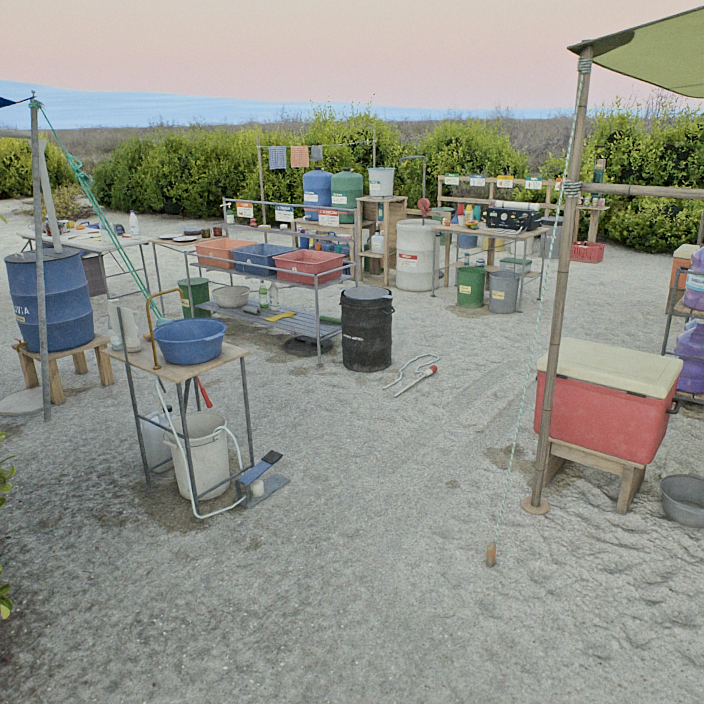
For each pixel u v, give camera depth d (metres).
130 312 2.509
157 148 11.971
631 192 2.164
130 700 1.881
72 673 1.976
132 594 2.324
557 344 2.490
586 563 2.448
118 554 2.547
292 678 1.956
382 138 12.814
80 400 4.020
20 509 2.858
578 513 2.767
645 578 2.356
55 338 3.861
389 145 12.750
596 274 7.120
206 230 5.363
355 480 3.064
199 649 2.072
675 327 5.245
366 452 3.325
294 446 3.400
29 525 2.740
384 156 12.977
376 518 2.764
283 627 2.162
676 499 2.841
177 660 2.028
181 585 2.370
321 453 3.323
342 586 2.355
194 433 3.060
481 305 5.924
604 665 1.976
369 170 6.446
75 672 1.980
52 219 3.823
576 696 1.869
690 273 3.488
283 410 3.834
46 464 3.248
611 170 9.864
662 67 2.554
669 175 9.493
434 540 2.609
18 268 3.675
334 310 5.888
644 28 1.955
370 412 3.788
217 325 2.795
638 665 1.971
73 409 3.891
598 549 2.527
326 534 2.660
